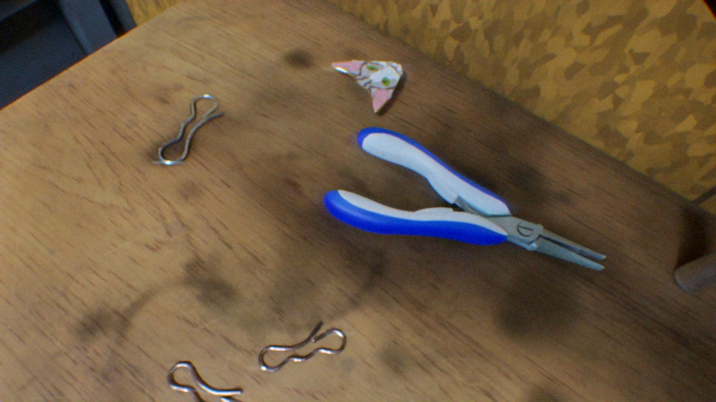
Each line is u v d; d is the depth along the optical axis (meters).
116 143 0.215
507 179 0.217
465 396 0.166
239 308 0.178
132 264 0.185
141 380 0.163
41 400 0.157
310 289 0.184
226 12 0.268
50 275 0.180
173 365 0.166
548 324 0.182
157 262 0.186
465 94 0.245
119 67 0.241
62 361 0.164
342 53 0.256
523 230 0.189
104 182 0.204
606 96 0.208
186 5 0.269
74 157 0.210
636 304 0.188
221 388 0.163
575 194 0.215
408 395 0.165
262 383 0.165
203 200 0.202
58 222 0.193
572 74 0.211
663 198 0.217
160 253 0.188
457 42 0.240
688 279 0.188
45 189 0.200
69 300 0.176
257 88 0.238
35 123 0.219
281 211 0.201
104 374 0.163
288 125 0.227
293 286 0.184
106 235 0.191
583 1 0.184
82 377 0.162
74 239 0.189
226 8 0.270
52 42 0.490
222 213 0.199
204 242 0.192
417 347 0.174
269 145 0.220
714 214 0.215
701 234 0.208
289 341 0.173
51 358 0.165
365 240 0.196
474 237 0.188
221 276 0.184
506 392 0.168
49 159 0.208
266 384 0.164
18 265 0.182
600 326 0.182
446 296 0.185
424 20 0.244
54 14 0.472
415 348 0.174
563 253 0.187
